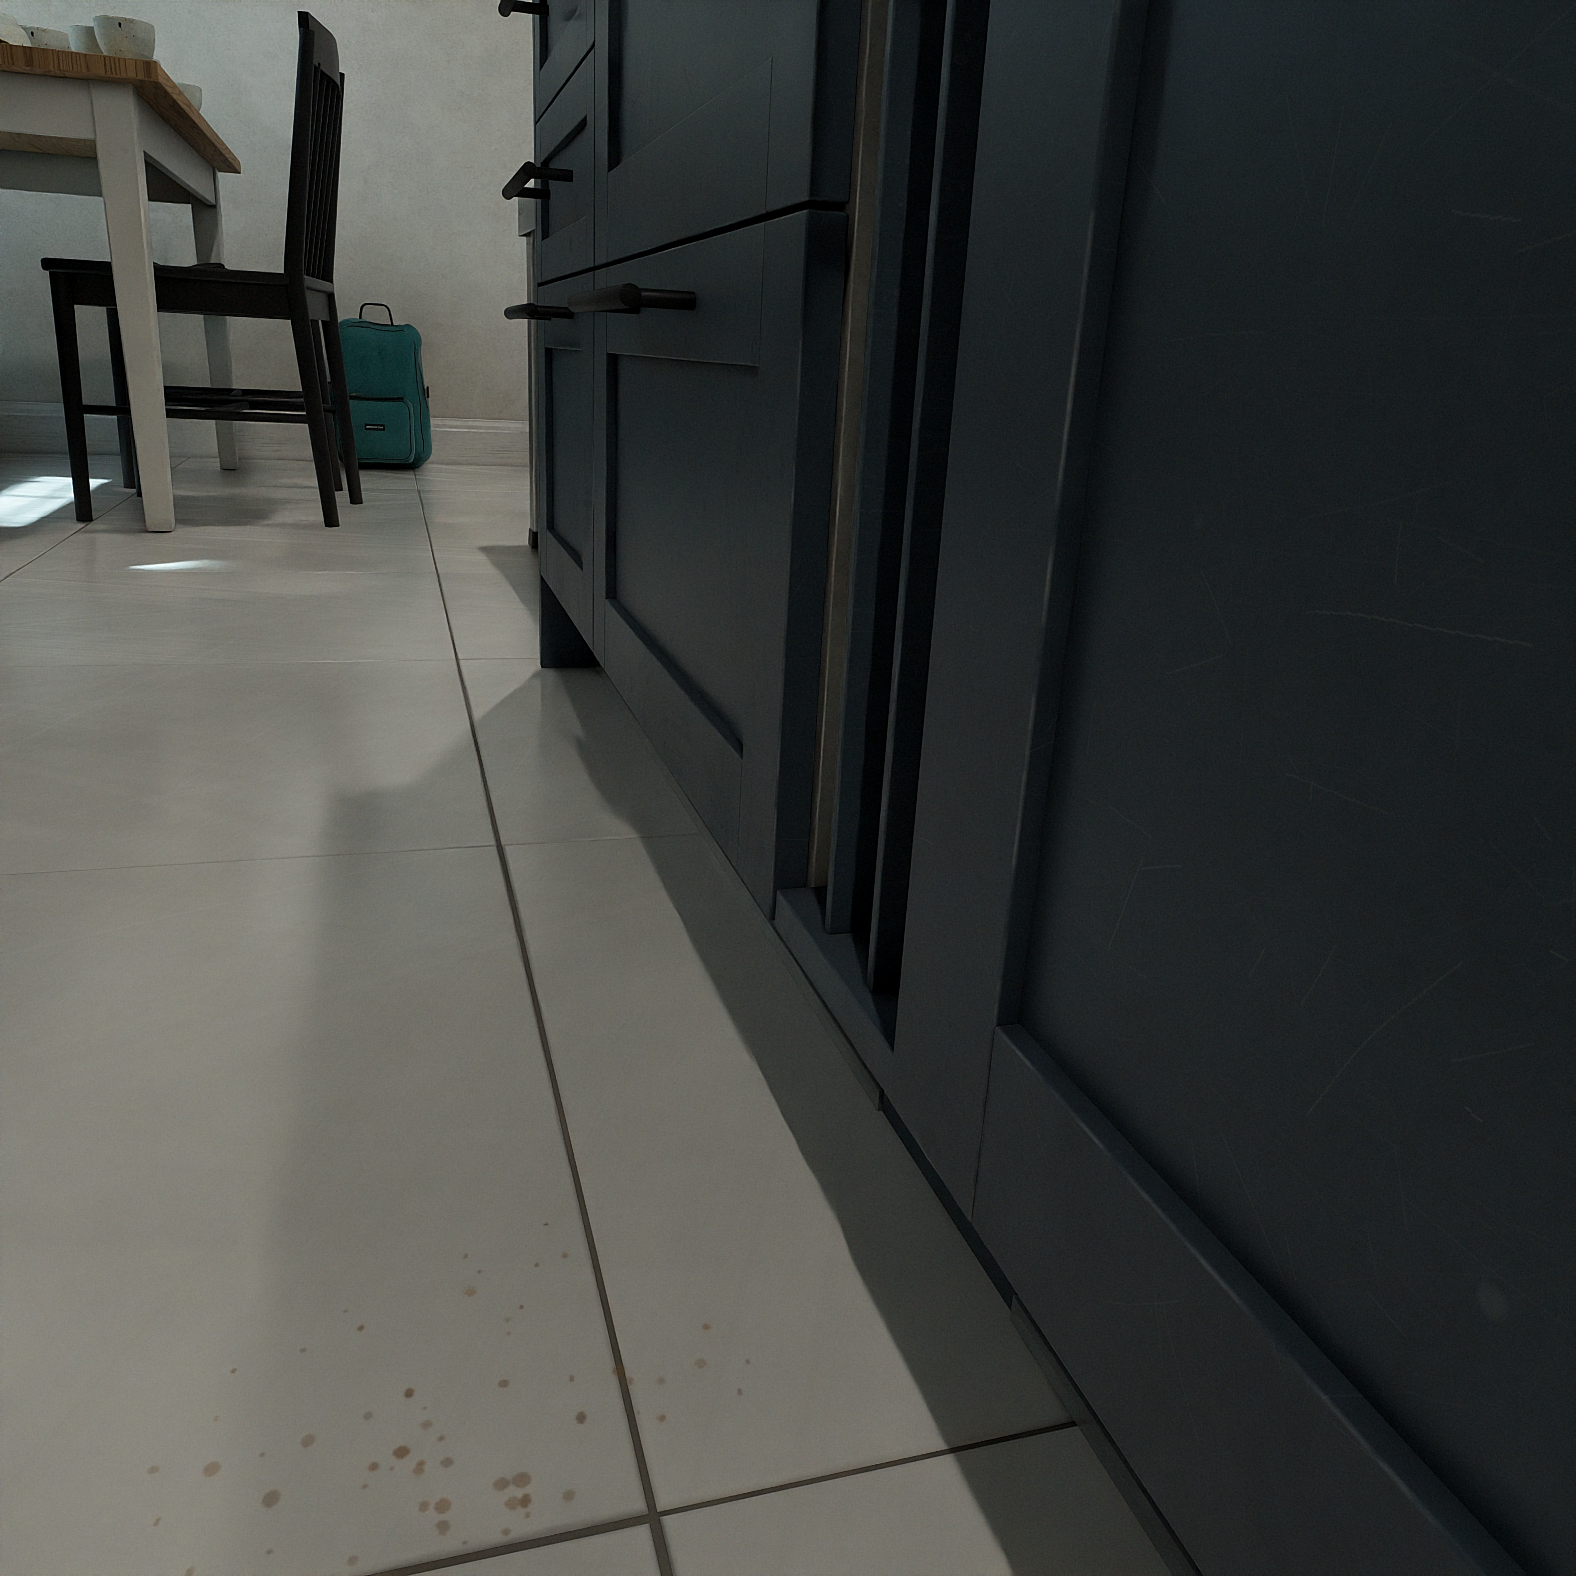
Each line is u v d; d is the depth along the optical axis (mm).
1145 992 304
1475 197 202
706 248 644
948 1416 461
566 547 1247
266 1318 488
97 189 3032
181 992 720
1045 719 337
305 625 1627
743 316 584
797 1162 600
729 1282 520
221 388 3173
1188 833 284
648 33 789
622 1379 471
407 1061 665
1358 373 228
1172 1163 296
